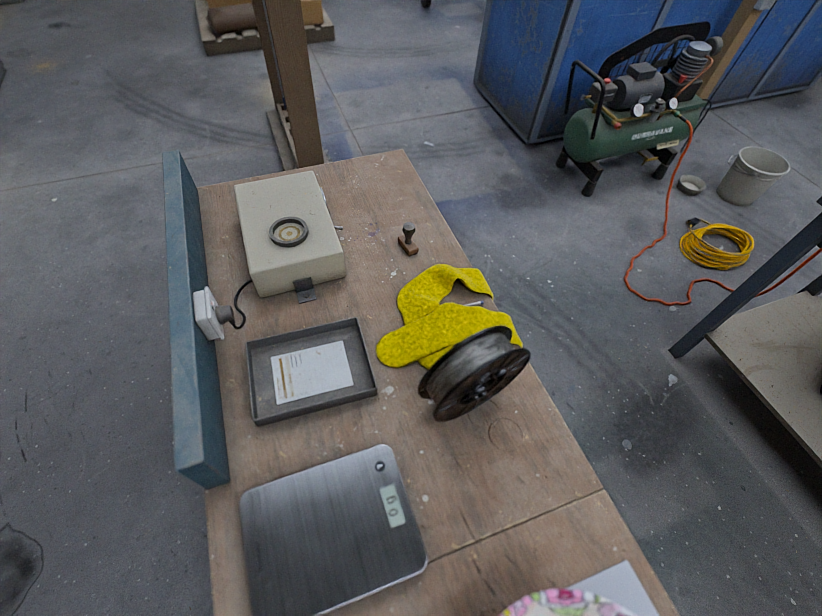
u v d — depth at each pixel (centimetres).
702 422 172.9
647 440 167.9
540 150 282.1
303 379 81.4
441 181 260.3
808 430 148.7
